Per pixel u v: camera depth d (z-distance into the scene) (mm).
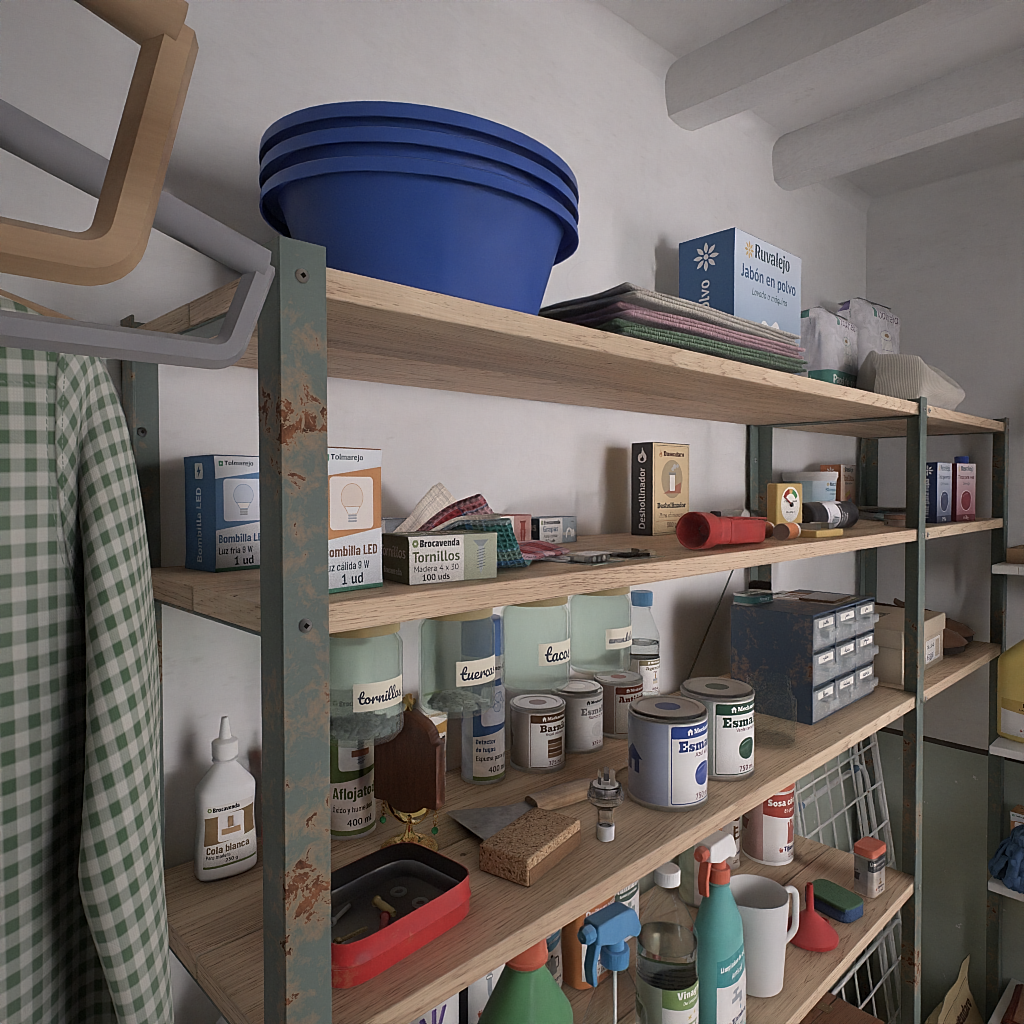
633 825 890
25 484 342
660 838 857
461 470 1094
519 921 694
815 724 1264
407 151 667
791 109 1608
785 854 1504
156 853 363
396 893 732
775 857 1500
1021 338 1882
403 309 577
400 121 664
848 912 1302
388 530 857
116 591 357
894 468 2108
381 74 984
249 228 862
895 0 1139
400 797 825
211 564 732
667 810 926
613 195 1331
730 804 948
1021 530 1890
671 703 986
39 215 716
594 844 843
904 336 2082
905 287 2078
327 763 531
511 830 814
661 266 1439
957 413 1592
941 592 2027
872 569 2129
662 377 925
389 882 760
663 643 1466
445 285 704
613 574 768
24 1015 349
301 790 517
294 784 514
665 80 1436
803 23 1240
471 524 728
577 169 1262
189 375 817
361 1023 564
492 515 723
